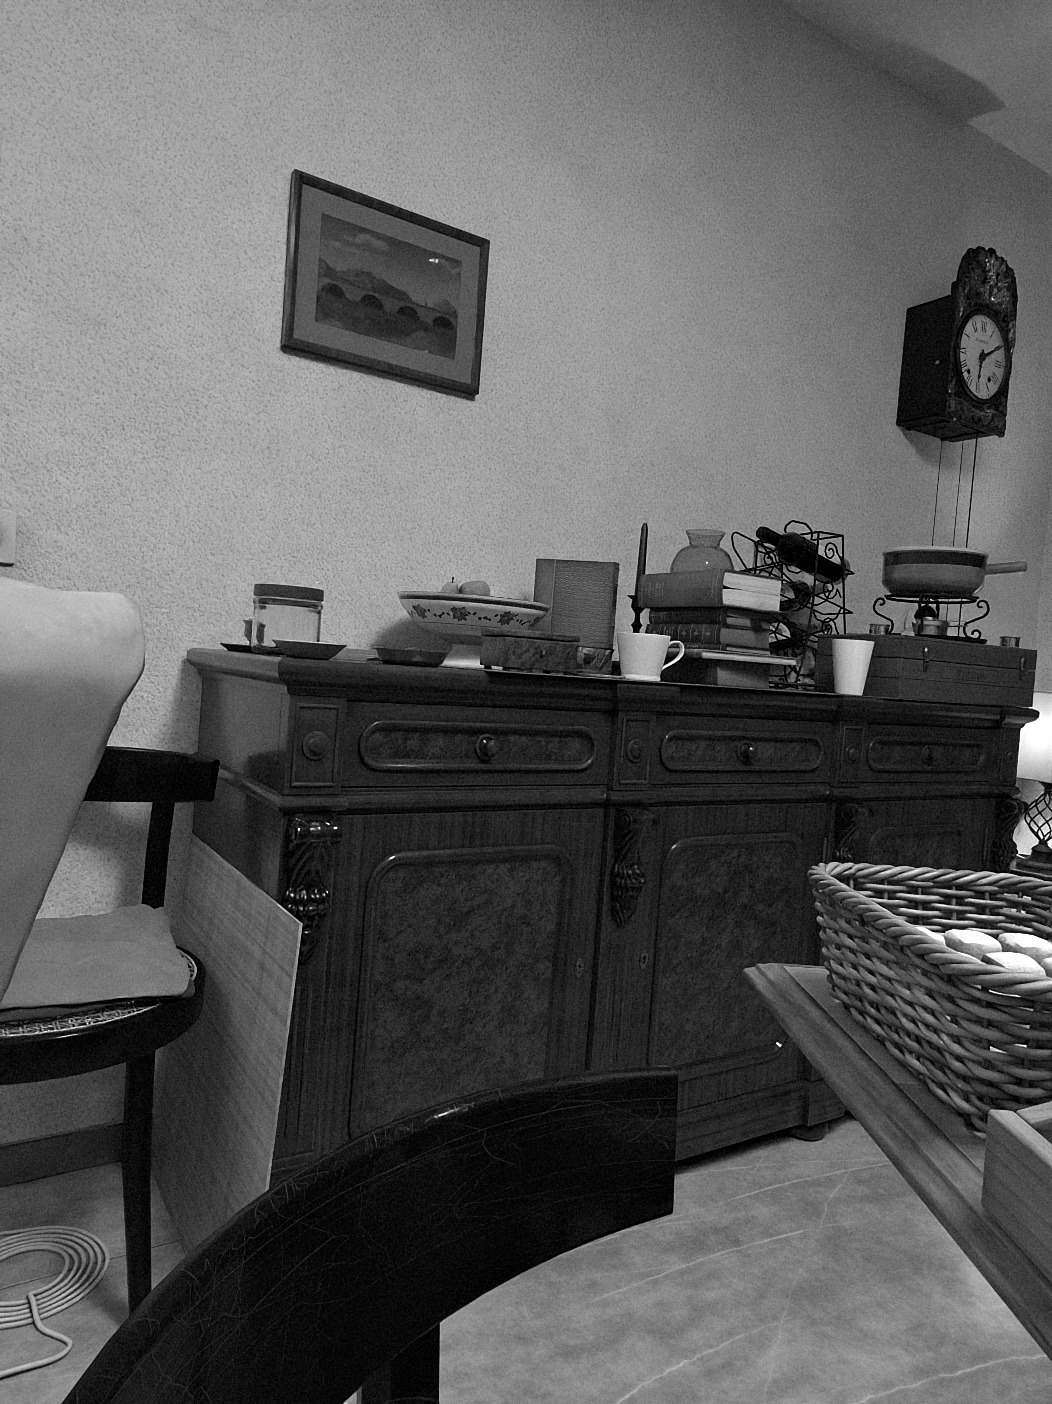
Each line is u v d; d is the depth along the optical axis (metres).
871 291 2.660
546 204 2.062
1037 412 3.149
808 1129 1.956
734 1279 1.500
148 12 1.613
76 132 1.565
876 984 0.523
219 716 1.597
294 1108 1.335
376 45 1.832
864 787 1.994
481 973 1.513
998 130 2.867
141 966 1.288
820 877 0.583
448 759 1.453
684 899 1.746
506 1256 0.415
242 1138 1.298
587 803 1.596
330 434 1.831
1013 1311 0.340
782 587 2.409
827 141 2.523
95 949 1.336
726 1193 1.744
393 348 1.876
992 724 2.231
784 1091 1.911
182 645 1.707
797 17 2.432
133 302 1.627
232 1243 0.304
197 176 1.670
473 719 1.468
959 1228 0.379
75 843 1.633
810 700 1.847
